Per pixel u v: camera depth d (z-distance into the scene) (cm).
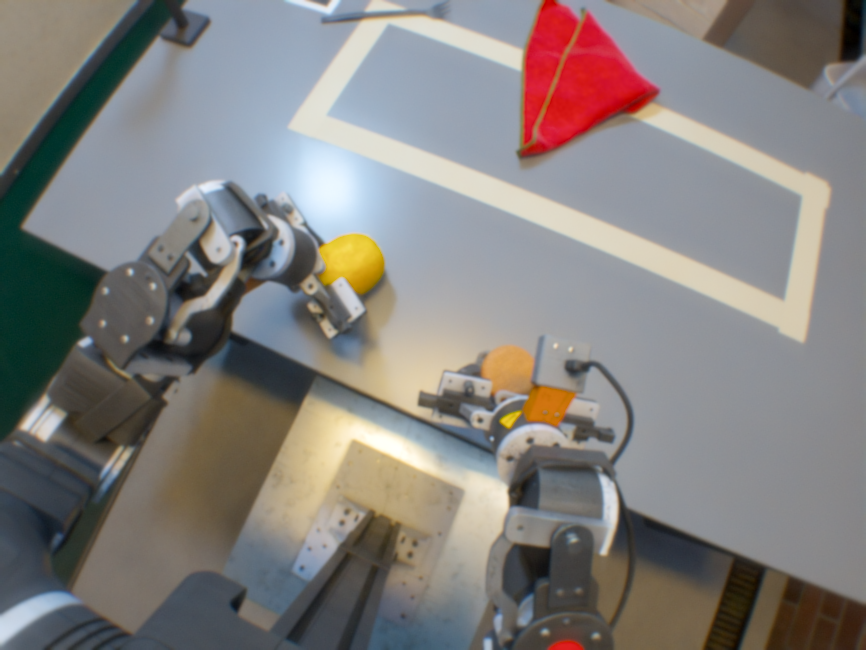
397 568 74.7
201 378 134.7
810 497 53.9
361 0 70.9
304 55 68.0
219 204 34.4
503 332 58.2
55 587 17.5
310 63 67.6
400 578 79.2
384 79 67.0
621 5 98.0
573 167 64.1
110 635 16.5
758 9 176.0
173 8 64.0
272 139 64.3
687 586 123.4
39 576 17.3
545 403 34.1
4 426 80.1
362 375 56.6
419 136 64.7
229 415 132.4
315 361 56.9
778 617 120.0
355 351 57.3
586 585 26.4
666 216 62.6
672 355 58.0
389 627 78.1
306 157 63.6
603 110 64.0
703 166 64.8
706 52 70.2
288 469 84.2
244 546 80.7
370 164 63.5
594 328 58.6
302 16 69.9
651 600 122.4
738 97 68.1
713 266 61.0
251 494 127.3
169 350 35.9
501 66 68.1
